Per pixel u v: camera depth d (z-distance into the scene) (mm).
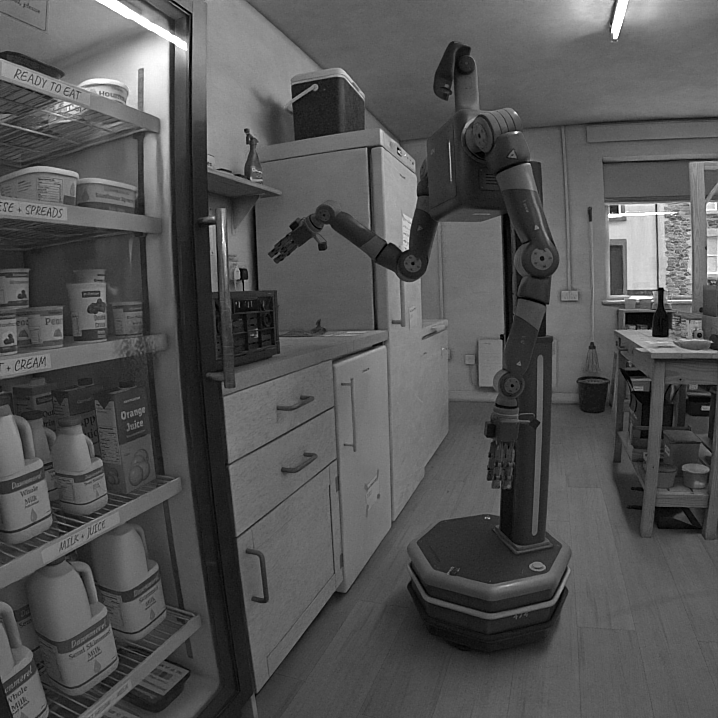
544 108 3771
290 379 1304
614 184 4282
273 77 2457
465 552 1492
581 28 2462
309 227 1601
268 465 1195
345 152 2093
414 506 2462
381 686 1249
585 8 2253
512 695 1177
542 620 1334
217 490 997
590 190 4180
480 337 4670
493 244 4532
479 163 1256
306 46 2704
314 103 2227
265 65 2377
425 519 2308
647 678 1166
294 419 1323
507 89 3401
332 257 2166
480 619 1315
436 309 4783
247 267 2286
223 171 1832
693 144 3823
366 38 2637
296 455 1332
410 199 2458
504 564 1403
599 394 3989
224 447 1040
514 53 2818
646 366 2066
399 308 2261
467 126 1239
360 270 2130
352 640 1456
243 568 1079
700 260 2417
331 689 1243
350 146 2082
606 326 4267
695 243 2416
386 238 2083
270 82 2431
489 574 1356
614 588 1611
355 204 2104
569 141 4188
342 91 2199
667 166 4097
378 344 2104
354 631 1501
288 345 1629
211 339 986
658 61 2789
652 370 1895
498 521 1689
